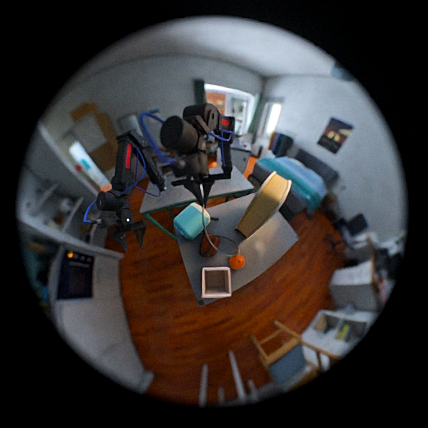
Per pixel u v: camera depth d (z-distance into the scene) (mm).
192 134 124
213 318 634
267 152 2641
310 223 1320
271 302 686
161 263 1001
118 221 208
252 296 766
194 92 1179
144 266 948
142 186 2008
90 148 766
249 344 392
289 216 1124
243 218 297
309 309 485
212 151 2721
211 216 427
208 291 205
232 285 255
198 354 333
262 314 613
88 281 329
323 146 977
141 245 246
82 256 382
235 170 760
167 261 1024
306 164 1550
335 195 1102
